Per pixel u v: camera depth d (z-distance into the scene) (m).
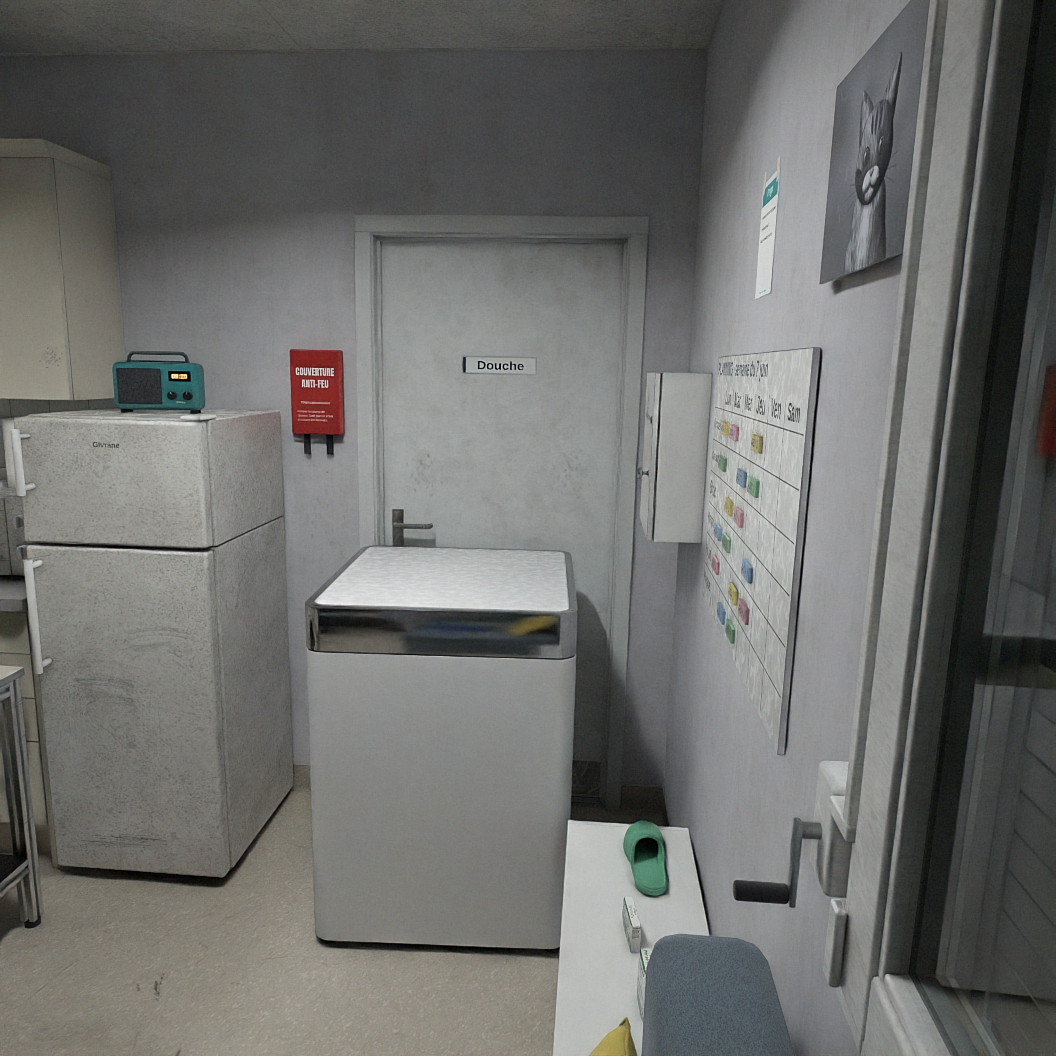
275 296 2.818
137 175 2.780
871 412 0.907
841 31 1.083
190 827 2.515
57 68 2.736
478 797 2.198
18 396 2.622
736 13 1.998
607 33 2.458
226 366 2.880
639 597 2.909
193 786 2.487
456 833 2.220
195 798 2.494
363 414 2.857
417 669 2.132
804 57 1.283
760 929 1.355
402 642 2.119
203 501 2.315
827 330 1.095
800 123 1.293
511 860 2.231
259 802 2.796
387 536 3.008
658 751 3.014
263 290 2.817
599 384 2.835
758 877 1.385
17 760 2.258
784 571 1.229
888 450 0.727
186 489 2.307
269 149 2.726
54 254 2.523
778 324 1.396
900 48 0.813
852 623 0.945
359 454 2.886
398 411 2.915
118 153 2.772
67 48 2.671
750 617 1.473
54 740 2.499
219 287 2.829
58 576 2.393
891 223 0.819
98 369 2.750
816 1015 1.026
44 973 2.189
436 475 2.948
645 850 2.055
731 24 2.074
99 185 2.716
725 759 1.749
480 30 2.451
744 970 1.054
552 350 2.827
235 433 2.498
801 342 1.233
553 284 2.785
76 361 2.632
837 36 1.101
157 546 2.350
